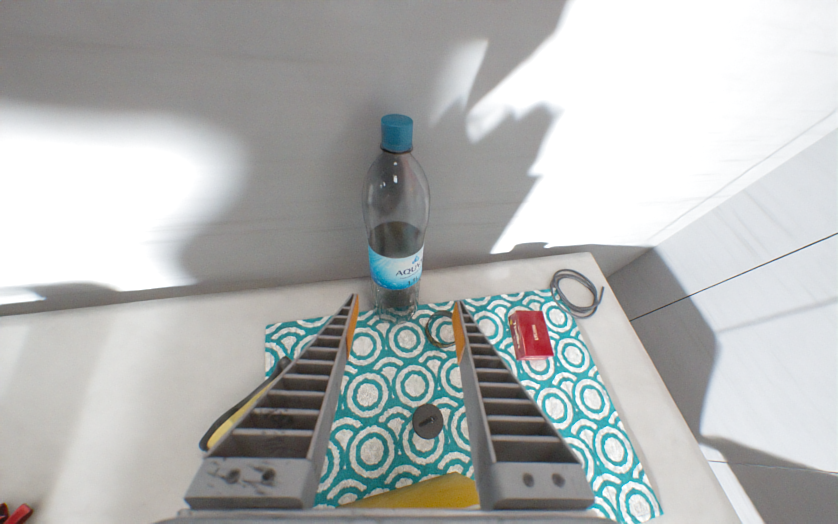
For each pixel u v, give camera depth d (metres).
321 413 0.126
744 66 0.350
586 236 0.676
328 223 0.446
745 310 0.648
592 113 0.365
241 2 0.211
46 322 0.448
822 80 0.397
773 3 0.291
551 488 0.111
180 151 0.299
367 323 0.522
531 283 0.625
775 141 0.499
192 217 0.379
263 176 0.346
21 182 0.293
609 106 0.361
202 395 0.432
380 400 0.462
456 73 0.287
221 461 0.106
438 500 0.305
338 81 0.271
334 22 0.232
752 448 0.661
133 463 0.383
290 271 0.544
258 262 0.498
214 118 0.277
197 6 0.208
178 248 0.426
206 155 0.308
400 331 0.524
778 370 0.606
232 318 0.494
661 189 0.561
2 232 0.340
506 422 0.135
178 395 0.428
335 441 0.426
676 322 0.793
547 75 0.308
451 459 0.437
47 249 0.376
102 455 0.382
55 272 0.417
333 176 0.368
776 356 0.607
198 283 0.516
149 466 0.384
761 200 0.604
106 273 0.442
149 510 0.363
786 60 0.355
